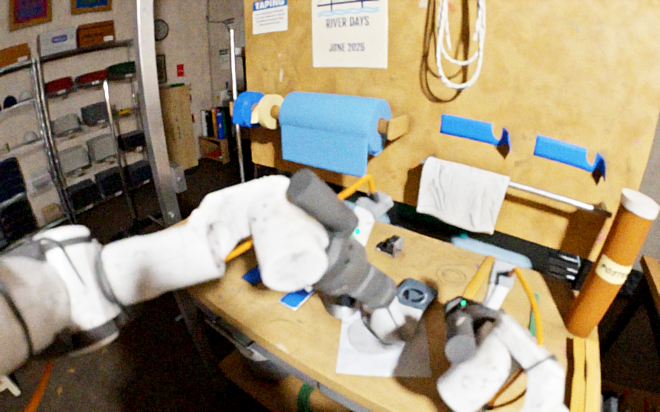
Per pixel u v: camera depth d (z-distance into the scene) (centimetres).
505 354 27.7
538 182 60.4
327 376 47.9
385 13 64.2
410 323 54.7
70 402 100.5
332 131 69.8
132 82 302.4
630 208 37.0
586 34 41.2
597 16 37.9
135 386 120.3
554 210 60.2
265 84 94.0
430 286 64.3
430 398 43.2
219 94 346.4
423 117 70.7
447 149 70.6
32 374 105.5
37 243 20.4
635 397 80.8
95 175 286.4
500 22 51.1
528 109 55.7
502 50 53.6
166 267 28.0
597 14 37.7
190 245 28.7
